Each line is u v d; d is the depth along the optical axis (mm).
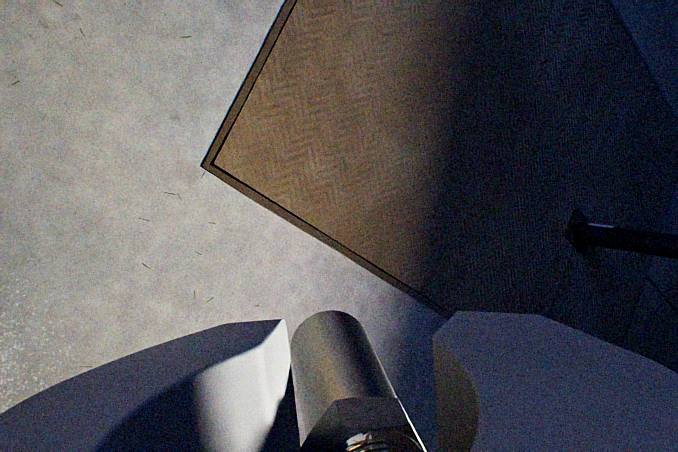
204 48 1051
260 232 1175
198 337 96
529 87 1645
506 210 1657
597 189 1957
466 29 1453
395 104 1341
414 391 1533
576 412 52
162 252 1055
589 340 77
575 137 1828
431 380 1570
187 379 70
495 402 55
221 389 77
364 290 1374
